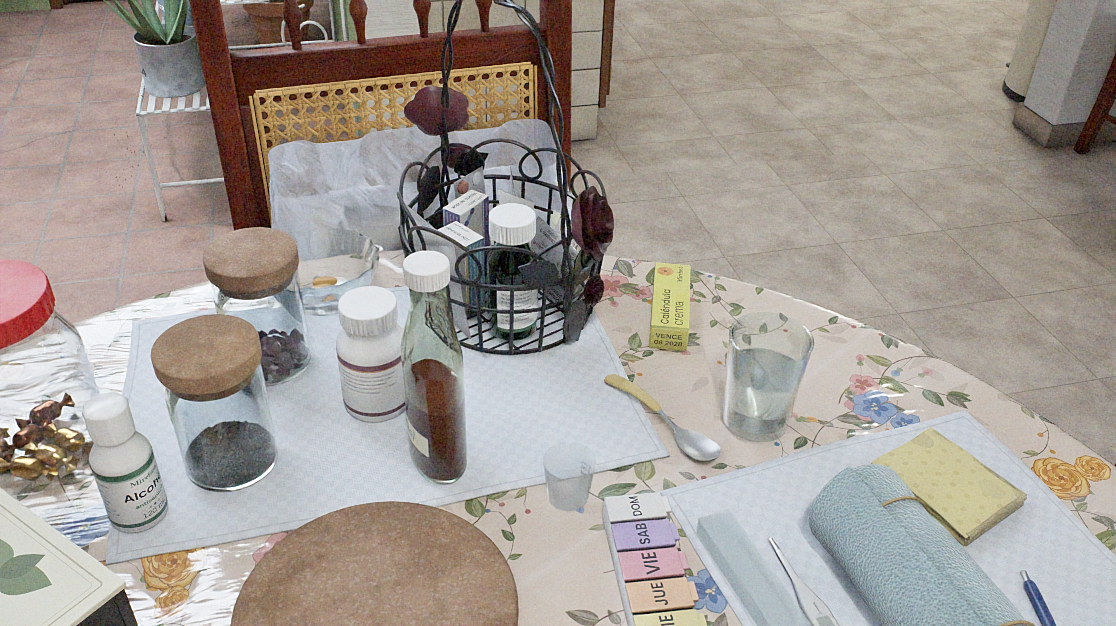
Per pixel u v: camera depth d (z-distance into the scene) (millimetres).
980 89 3323
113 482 713
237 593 711
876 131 3049
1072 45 2847
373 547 731
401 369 834
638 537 729
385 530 744
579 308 920
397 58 1128
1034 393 2084
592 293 890
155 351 728
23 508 675
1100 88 2924
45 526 663
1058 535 772
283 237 855
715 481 808
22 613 608
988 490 790
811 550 755
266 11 3213
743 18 3791
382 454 823
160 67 2366
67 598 618
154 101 2393
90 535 749
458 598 698
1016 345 2213
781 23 3760
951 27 3776
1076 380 2121
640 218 2602
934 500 779
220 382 717
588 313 979
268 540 750
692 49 3531
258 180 1151
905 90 3299
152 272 2345
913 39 3667
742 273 2410
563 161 818
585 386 898
